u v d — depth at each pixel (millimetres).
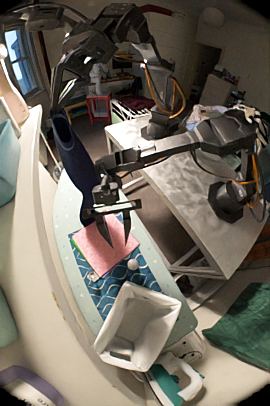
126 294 257
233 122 188
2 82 129
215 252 396
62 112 162
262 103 1438
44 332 66
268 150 1327
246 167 272
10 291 80
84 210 295
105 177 213
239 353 153
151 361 162
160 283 381
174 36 1225
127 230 302
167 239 1288
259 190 1130
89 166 306
